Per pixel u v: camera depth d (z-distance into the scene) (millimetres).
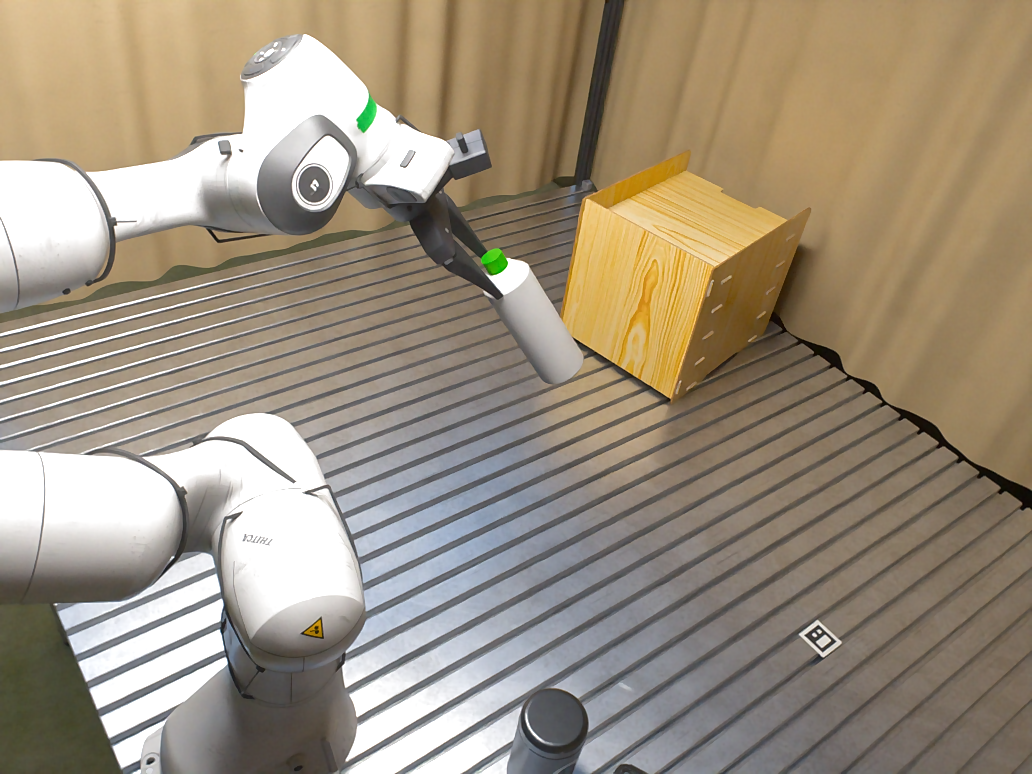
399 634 1098
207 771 870
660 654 1141
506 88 1807
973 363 1464
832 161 1554
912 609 1238
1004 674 1176
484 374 1499
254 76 796
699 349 1464
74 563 625
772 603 1212
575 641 1124
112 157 1412
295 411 1369
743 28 1616
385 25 1544
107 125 1378
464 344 1551
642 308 1457
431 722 1017
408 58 1628
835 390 1596
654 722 1054
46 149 1331
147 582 670
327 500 768
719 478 1383
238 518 726
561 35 1798
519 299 1063
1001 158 1320
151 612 1075
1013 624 1258
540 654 1117
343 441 1334
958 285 1418
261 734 873
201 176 850
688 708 1083
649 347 1483
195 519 731
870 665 1158
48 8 1236
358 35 1537
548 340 1106
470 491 1292
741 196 1739
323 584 687
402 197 884
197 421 1325
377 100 1622
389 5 1526
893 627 1210
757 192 1687
